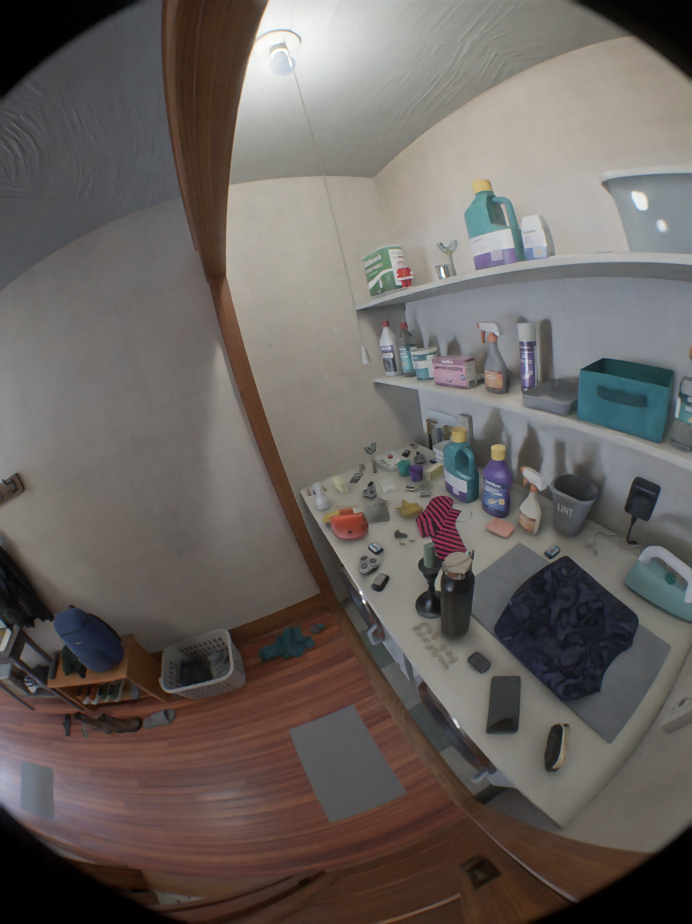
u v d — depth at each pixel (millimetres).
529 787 194
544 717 322
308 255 1089
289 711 1123
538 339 779
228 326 992
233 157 620
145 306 866
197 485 1202
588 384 479
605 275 446
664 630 323
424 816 489
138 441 1021
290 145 648
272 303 1103
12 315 516
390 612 699
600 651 379
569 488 775
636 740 154
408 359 1204
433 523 981
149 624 1258
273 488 1376
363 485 1342
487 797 499
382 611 708
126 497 1052
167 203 727
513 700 378
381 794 638
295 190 939
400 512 1097
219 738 932
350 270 1192
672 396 418
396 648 1097
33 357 652
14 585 659
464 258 890
